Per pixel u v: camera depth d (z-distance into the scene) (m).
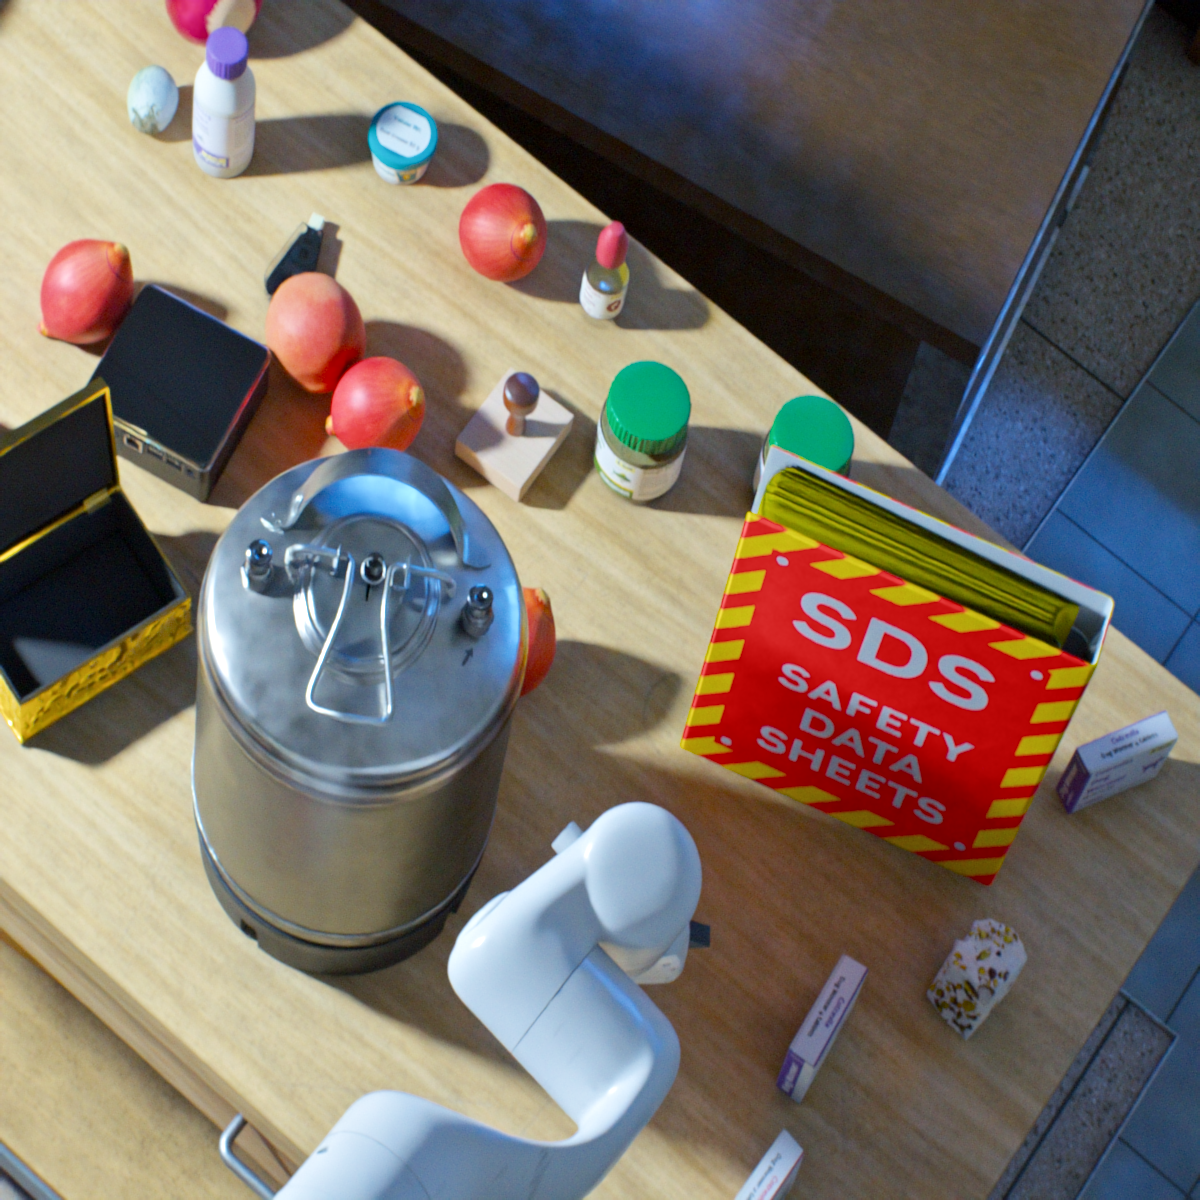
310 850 2.207
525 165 2.713
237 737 2.146
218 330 2.540
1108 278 3.819
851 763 2.415
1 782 2.405
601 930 1.854
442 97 2.732
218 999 2.354
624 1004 1.841
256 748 2.135
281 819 2.188
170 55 2.713
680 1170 2.344
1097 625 2.263
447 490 2.188
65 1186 2.964
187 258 2.628
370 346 2.614
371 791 2.132
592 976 1.841
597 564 2.554
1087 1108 3.353
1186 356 3.780
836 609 2.271
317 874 2.232
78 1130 2.988
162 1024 2.343
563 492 2.579
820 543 2.223
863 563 2.220
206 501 2.532
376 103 2.720
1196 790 2.537
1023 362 3.750
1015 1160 3.317
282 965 2.372
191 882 2.391
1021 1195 3.301
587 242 2.687
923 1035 2.415
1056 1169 3.318
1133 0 3.425
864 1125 2.378
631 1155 2.344
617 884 1.850
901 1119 2.384
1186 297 3.822
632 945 1.854
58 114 2.672
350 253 2.651
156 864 2.393
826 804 2.472
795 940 2.435
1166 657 3.598
